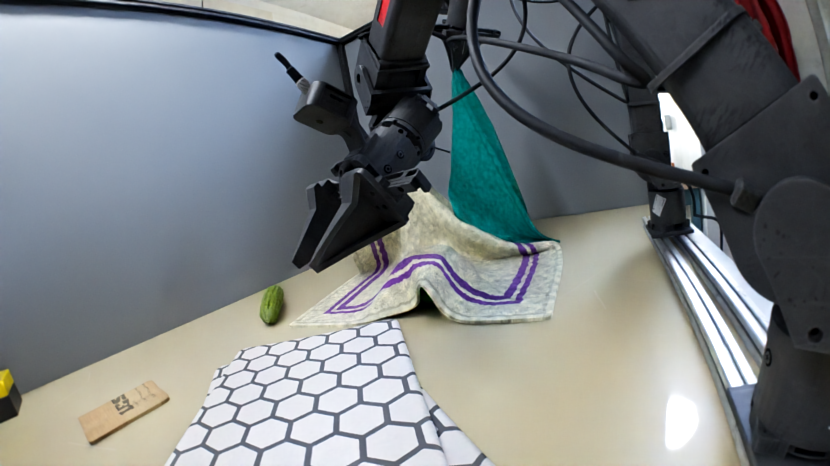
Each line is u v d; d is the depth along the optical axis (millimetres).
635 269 375
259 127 762
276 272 765
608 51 110
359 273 691
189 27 581
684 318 232
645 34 101
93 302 388
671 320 239
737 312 179
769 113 64
